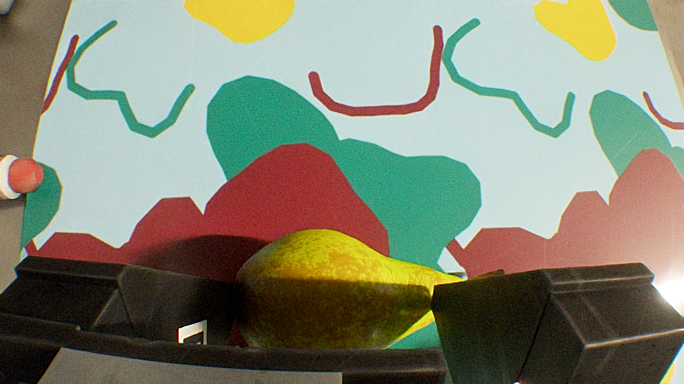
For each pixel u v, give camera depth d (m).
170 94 0.206
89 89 0.203
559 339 0.065
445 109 0.218
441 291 0.147
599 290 0.070
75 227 0.184
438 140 0.212
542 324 0.072
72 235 0.182
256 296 0.133
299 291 0.130
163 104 0.204
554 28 0.241
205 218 0.192
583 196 0.212
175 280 0.094
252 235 0.192
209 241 0.189
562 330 0.064
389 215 0.200
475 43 0.231
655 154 0.225
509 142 0.216
